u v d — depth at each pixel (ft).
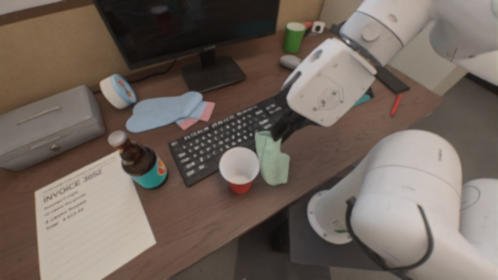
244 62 2.485
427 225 0.530
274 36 2.901
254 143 1.671
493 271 0.458
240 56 2.570
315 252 1.363
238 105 2.016
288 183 1.503
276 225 3.485
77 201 1.414
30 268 1.156
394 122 1.877
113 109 1.989
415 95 2.117
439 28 0.698
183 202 1.417
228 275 3.070
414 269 0.588
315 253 1.359
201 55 2.190
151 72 2.366
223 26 1.885
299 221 1.490
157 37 1.696
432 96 2.110
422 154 0.683
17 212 1.361
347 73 0.778
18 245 1.232
